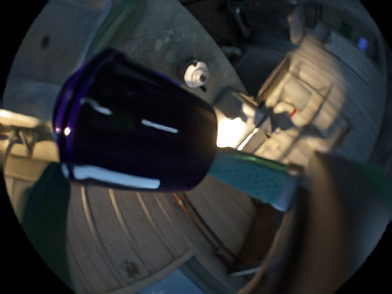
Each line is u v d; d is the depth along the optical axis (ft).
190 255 0.971
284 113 3.163
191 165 0.201
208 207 2.015
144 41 0.676
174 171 0.184
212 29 3.288
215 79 1.489
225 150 0.238
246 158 0.204
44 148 0.405
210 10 2.587
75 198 0.618
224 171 0.229
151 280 0.437
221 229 1.691
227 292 0.564
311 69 2.564
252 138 1.535
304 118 2.755
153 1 0.433
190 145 0.192
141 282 0.359
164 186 0.194
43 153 0.400
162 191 0.211
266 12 1.851
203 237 1.368
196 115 0.209
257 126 1.410
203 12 2.567
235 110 1.587
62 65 0.482
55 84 0.521
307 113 2.710
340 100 1.927
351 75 1.453
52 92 0.481
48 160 0.479
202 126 0.213
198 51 1.043
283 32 2.052
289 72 3.036
